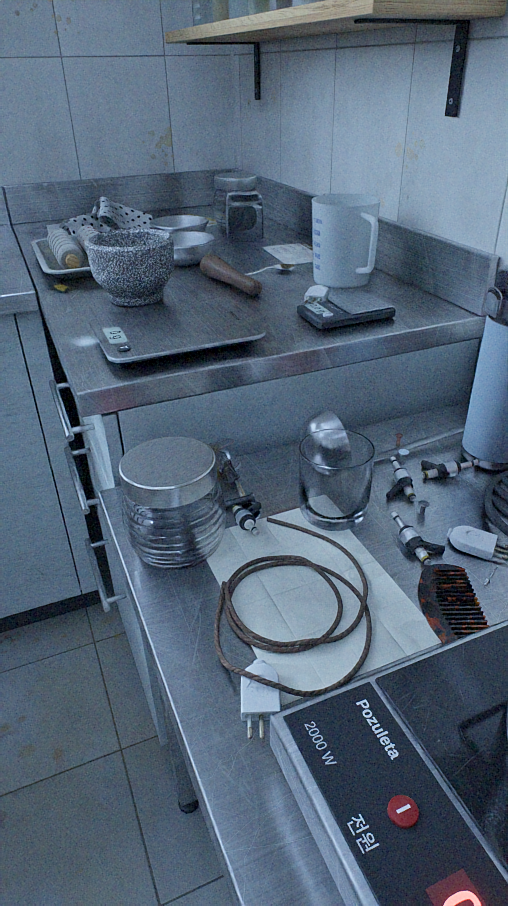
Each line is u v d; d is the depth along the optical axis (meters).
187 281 1.098
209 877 1.042
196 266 1.181
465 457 0.812
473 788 0.383
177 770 1.051
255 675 0.512
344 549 0.667
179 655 0.557
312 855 0.414
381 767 0.397
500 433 0.760
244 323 0.863
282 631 0.578
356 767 0.397
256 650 0.559
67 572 1.419
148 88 1.524
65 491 1.312
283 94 1.364
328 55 1.168
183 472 0.600
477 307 0.923
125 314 0.902
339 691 0.449
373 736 0.415
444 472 0.780
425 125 0.964
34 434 1.220
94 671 1.403
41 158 1.506
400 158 1.040
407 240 1.044
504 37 0.792
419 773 0.393
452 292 0.968
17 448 1.220
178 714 0.506
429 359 0.923
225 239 1.364
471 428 0.788
